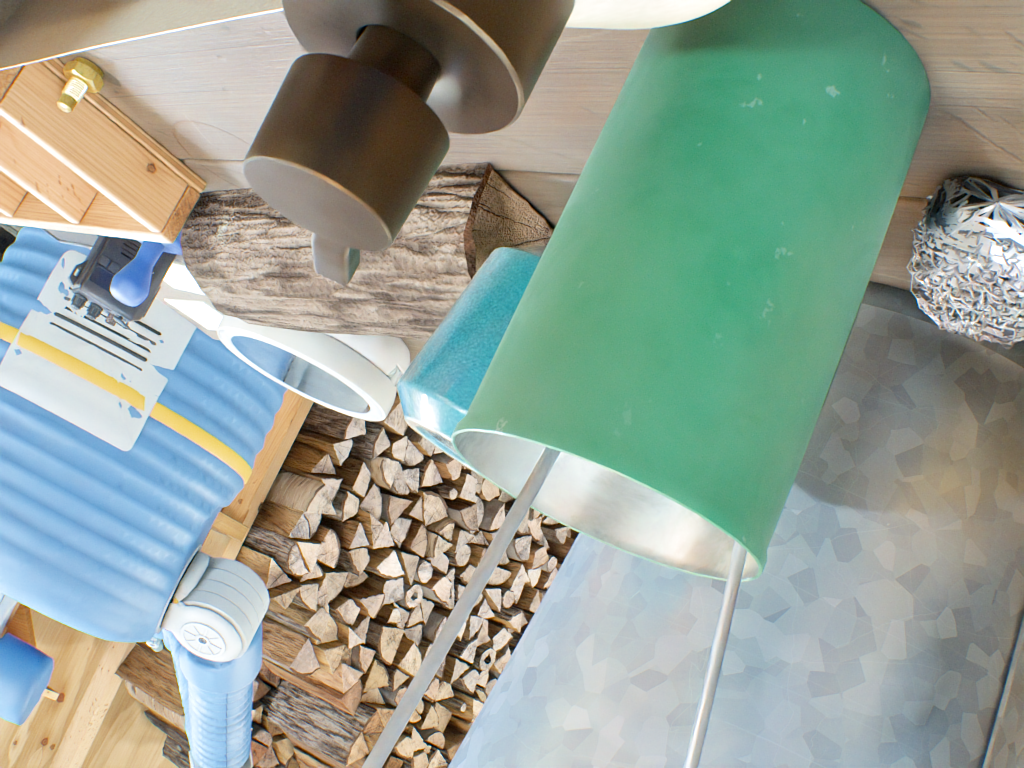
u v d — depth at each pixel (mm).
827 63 355
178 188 800
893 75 365
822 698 456
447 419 482
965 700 465
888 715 455
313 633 2857
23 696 1637
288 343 903
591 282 343
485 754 520
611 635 504
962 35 356
